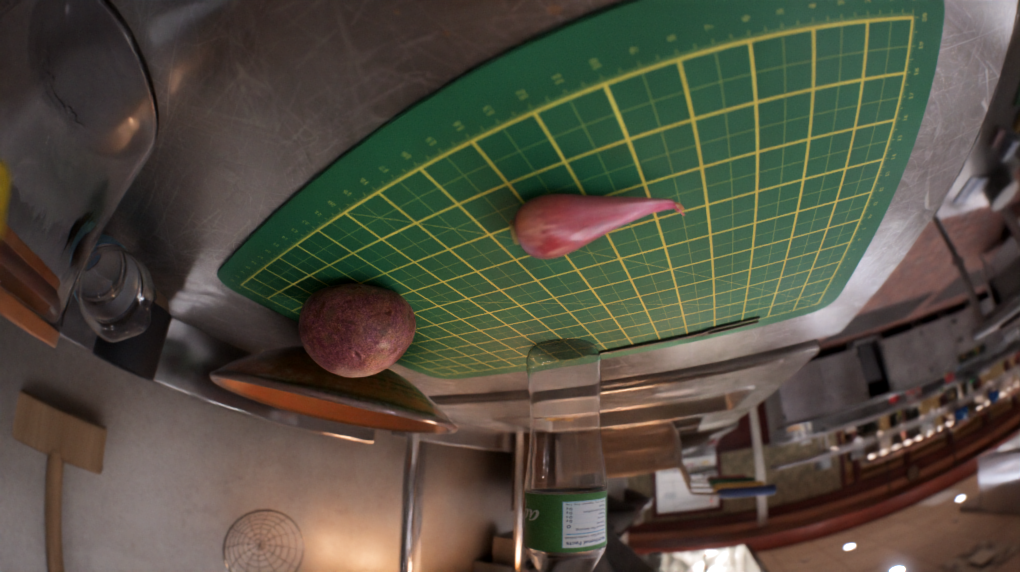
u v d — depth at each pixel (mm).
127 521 204
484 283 212
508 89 101
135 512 222
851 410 3100
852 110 83
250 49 80
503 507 1061
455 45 90
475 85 100
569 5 78
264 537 356
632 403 550
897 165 97
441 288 218
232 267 199
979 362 2014
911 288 1976
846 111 85
